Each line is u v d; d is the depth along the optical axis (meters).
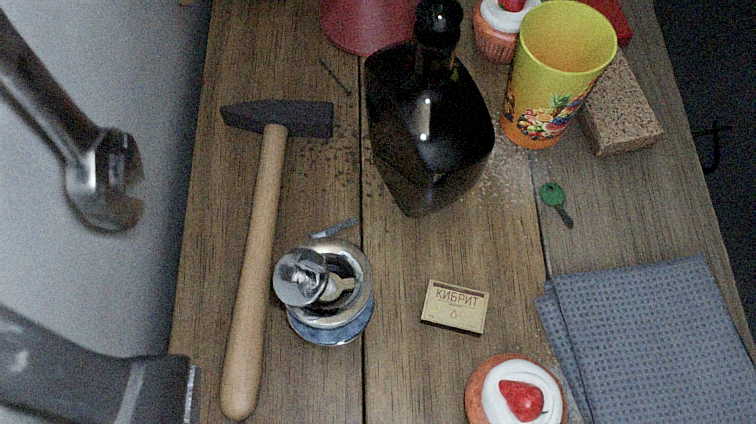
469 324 0.517
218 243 0.566
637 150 0.610
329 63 0.658
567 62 0.581
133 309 0.488
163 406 0.342
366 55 0.659
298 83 0.646
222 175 0.597
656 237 0.569
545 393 0.442
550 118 0.556
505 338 0.528
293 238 0.568
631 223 0.575
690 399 0.495
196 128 0.622
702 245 0.565
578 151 0.610
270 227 0.551
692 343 0.515
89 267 0.411
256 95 0.639
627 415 0.489
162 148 0.564
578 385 0.502
